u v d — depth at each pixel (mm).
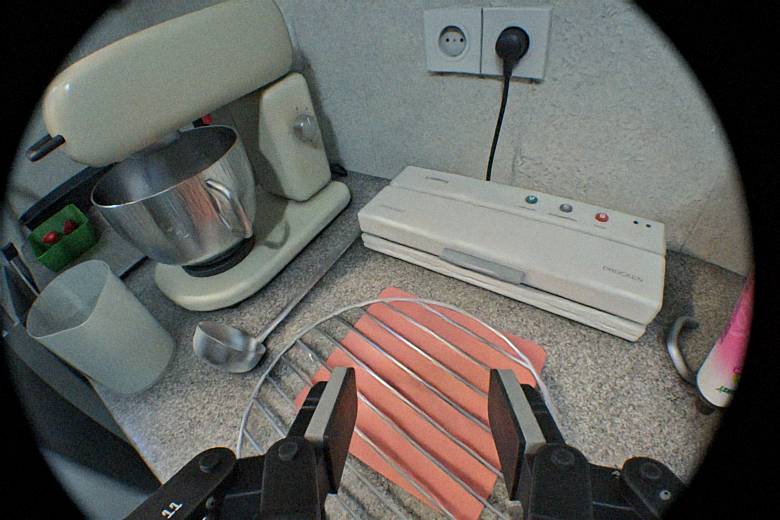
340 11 470
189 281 476
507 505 265
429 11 396
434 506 272
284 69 444
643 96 334
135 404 384
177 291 465
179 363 420
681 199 380
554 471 66
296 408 338
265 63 406
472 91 452
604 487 65
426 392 346
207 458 74
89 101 270
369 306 441
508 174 510
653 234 357
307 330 406
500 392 98
